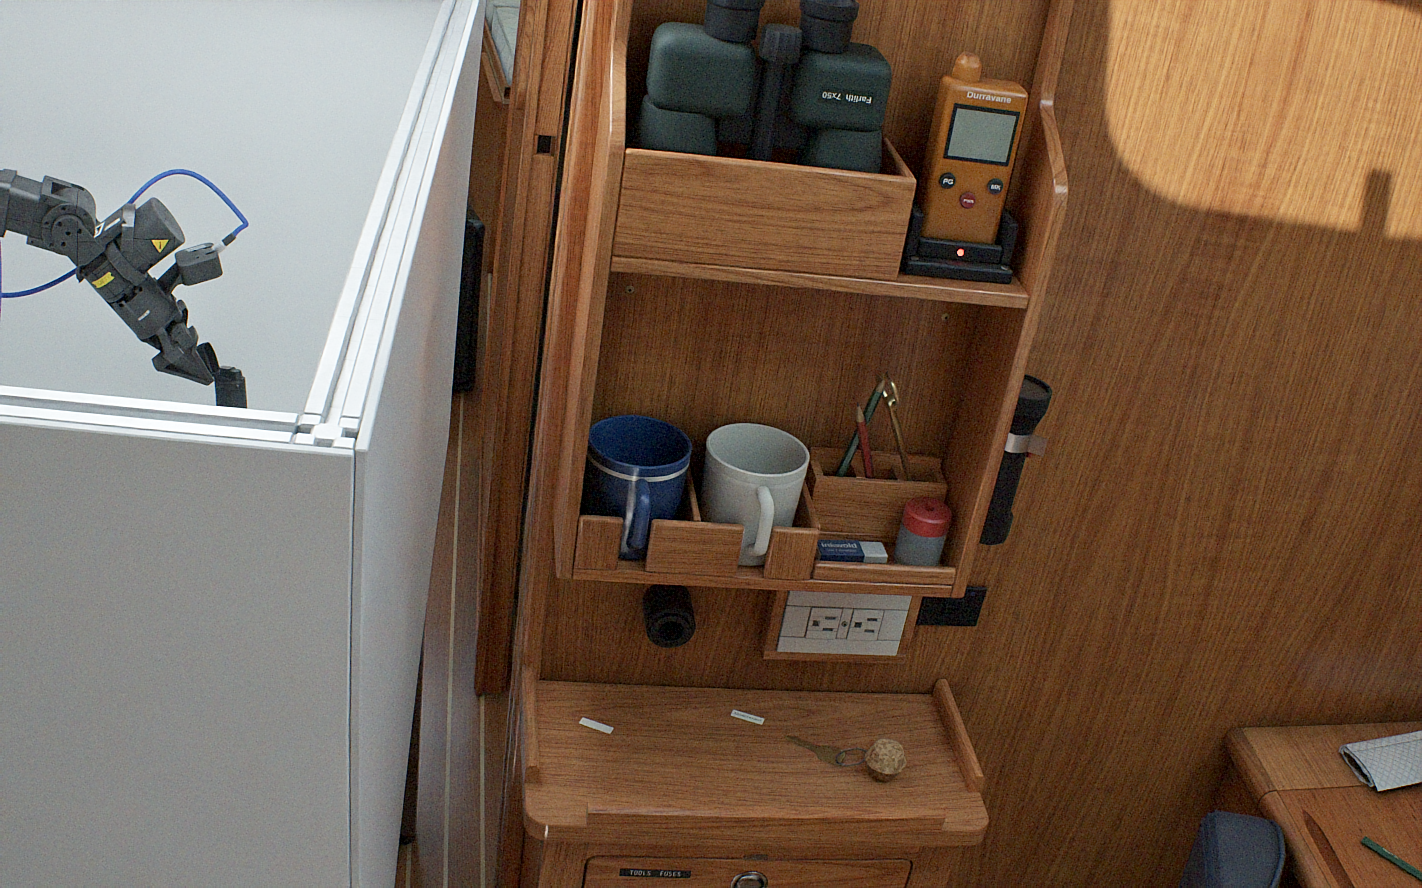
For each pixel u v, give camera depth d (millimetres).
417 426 1138
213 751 768
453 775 2407
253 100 1733
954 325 1233
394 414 864
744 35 1034
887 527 1279
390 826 1146
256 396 1921
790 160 1148
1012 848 1559
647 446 1245
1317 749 1492
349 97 1743
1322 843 1364
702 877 1278
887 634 1364
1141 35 1137
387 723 1025
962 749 1336
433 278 1176
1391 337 1301
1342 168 1212
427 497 1441
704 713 1361
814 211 1067
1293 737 1507
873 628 1357
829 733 1359
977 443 1213
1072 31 1130
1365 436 1351
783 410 1254
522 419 2355
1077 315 1252
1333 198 1225
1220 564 1403
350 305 827
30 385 1886
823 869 1290
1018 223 1153
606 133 1048
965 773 1320
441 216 1206
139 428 681
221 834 798
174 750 766
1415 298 1283
